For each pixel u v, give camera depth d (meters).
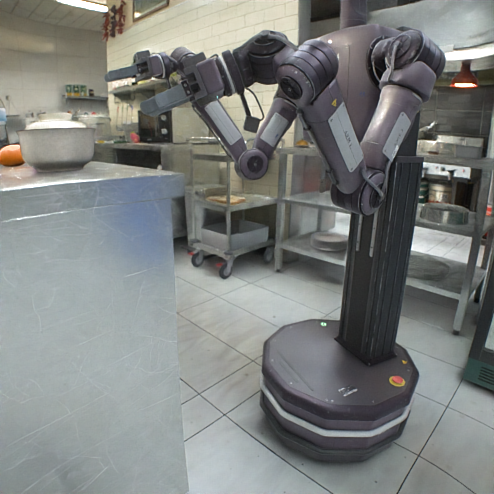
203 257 2.634
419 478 0.949
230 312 1.955
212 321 1.858
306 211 2.846
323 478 0.966
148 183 0.548
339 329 1.227
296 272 2.550
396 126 0.659
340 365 1.100
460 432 1.104
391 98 0.659
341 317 1.209
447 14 3.163
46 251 0.461
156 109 0.532
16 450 0.479
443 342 1.660
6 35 4.954
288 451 1.072
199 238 2.755
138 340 0.599
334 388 0.996
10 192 0.413
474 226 1.560
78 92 5.785
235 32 2.657
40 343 0.479
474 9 3.030
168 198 0.580
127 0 3.678
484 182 1.489
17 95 5.234
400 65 0.649
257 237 2.553
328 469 0.997
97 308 0.533
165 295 0.619
